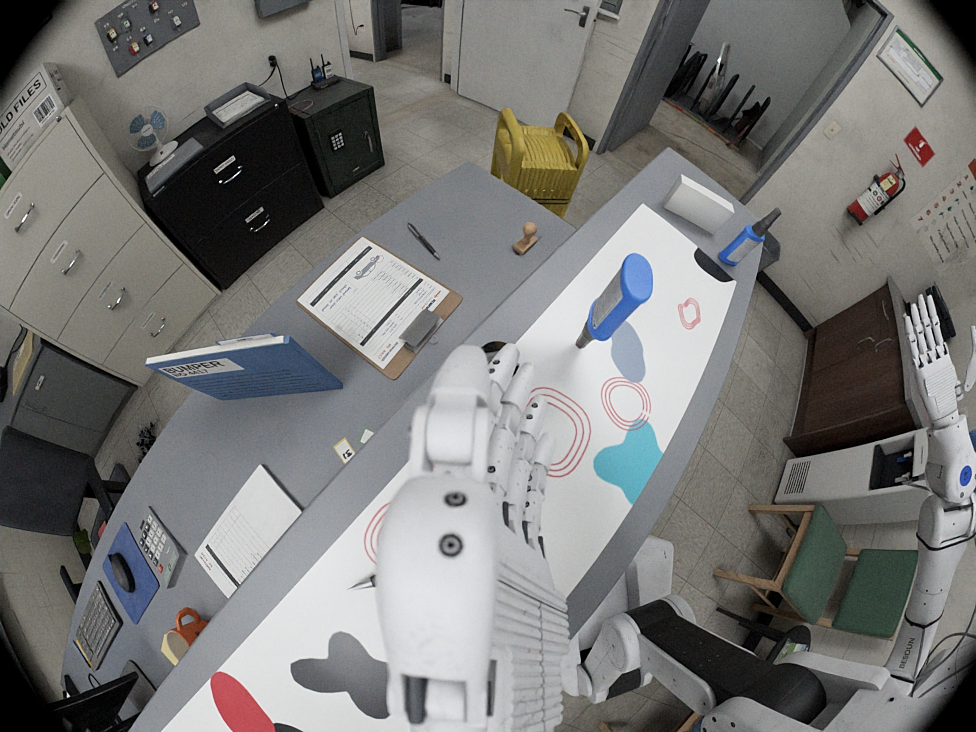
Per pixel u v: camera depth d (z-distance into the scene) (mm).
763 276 1830
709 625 1068
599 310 220
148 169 747
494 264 705
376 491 225
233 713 115
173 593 352
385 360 595
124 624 258
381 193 1698
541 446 180
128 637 245
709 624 1070
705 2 1079
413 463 55
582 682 645
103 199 496
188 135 835
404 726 151
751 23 1682
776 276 1747
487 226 743
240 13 588
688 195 345
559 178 965
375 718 150
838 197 1035
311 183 1419
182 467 459
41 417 468
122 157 623
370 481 227
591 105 1799
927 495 418
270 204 1290
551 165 923
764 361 1642
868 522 765
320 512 212
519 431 158
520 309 293
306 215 1548
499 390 149
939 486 127
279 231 1459
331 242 1541
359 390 574
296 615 177
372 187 1711
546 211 787
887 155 600
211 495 456
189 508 434
